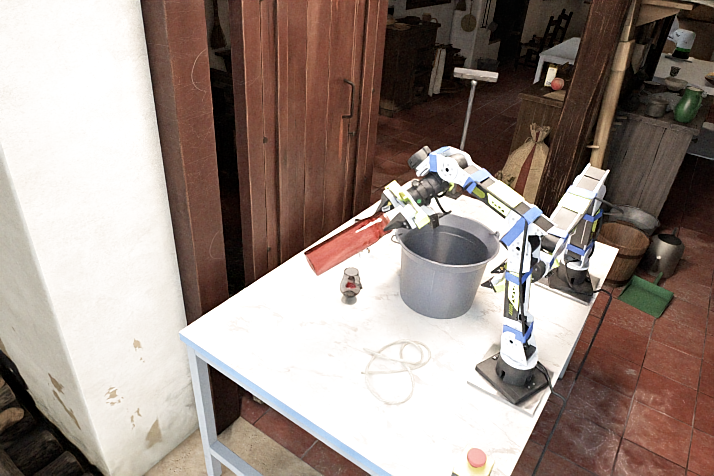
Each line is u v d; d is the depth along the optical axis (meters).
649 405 2.228
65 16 1.053
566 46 5.082
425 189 1.250
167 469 1.832
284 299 1.578
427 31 5.261
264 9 1.348
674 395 2.285
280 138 1.580
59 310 1.293
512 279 1.187
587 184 1.399
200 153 1.383
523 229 1.117
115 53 1.174
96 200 1.271
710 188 4.301
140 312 1.527
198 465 1.854
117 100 1.221
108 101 1.203
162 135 1.346
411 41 5.062
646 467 1.959
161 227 1.478
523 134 3.423
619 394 2.272
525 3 7.786
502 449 1.168
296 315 1.518
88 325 1.385
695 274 3.147
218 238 1.565
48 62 1.059
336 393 1.278
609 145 3.176
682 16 7.472
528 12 7.863
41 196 1.150
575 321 1.575
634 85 3.664
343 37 1.742
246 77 1.374
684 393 2.298
